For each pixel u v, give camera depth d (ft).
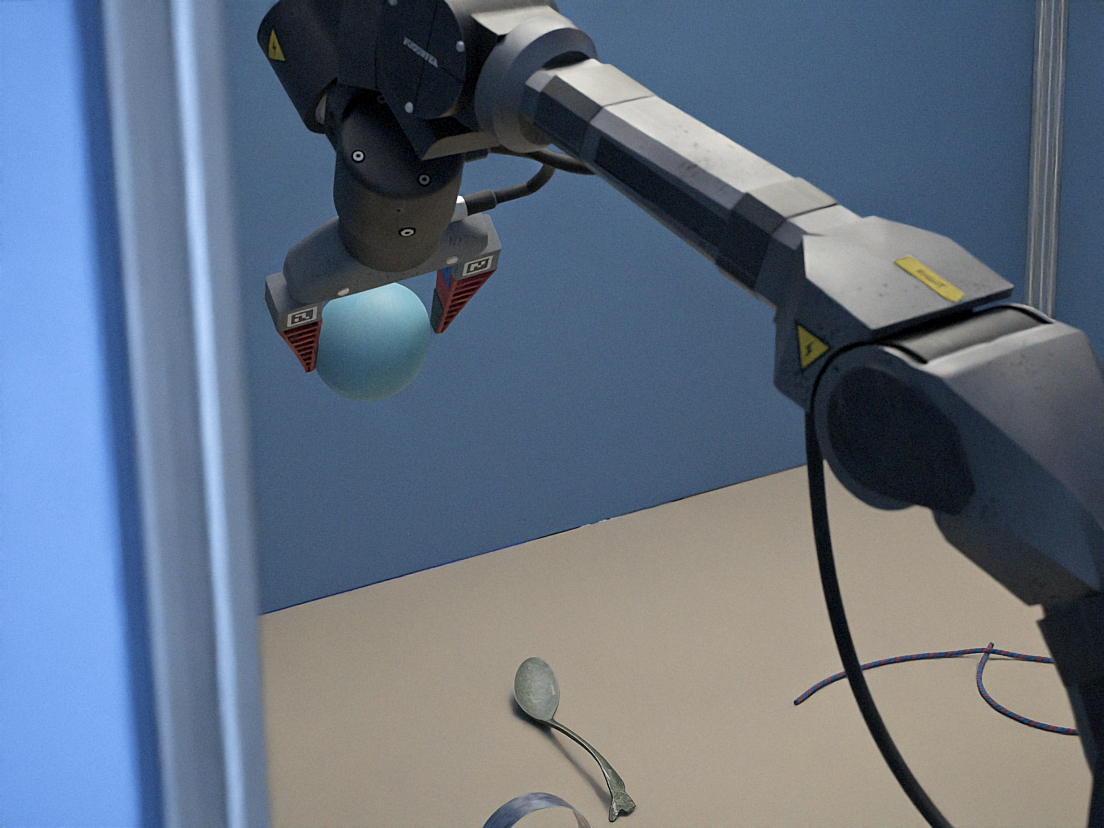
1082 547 2.571
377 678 5.128
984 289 2.806
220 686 1.306
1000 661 5.146
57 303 1.233
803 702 4.963
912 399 2.635
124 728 1.271
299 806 4.552
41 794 1.389
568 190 5.749
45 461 1.287
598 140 3.013
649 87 5.827
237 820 1.327
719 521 6.033
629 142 2.978
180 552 1.263
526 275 5.732
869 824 4.432
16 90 1.222
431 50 3.169
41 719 1.365
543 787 4.608
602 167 3.017
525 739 4.818
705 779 4.627
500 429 5.792
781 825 4.436
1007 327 2.759
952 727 4.831
